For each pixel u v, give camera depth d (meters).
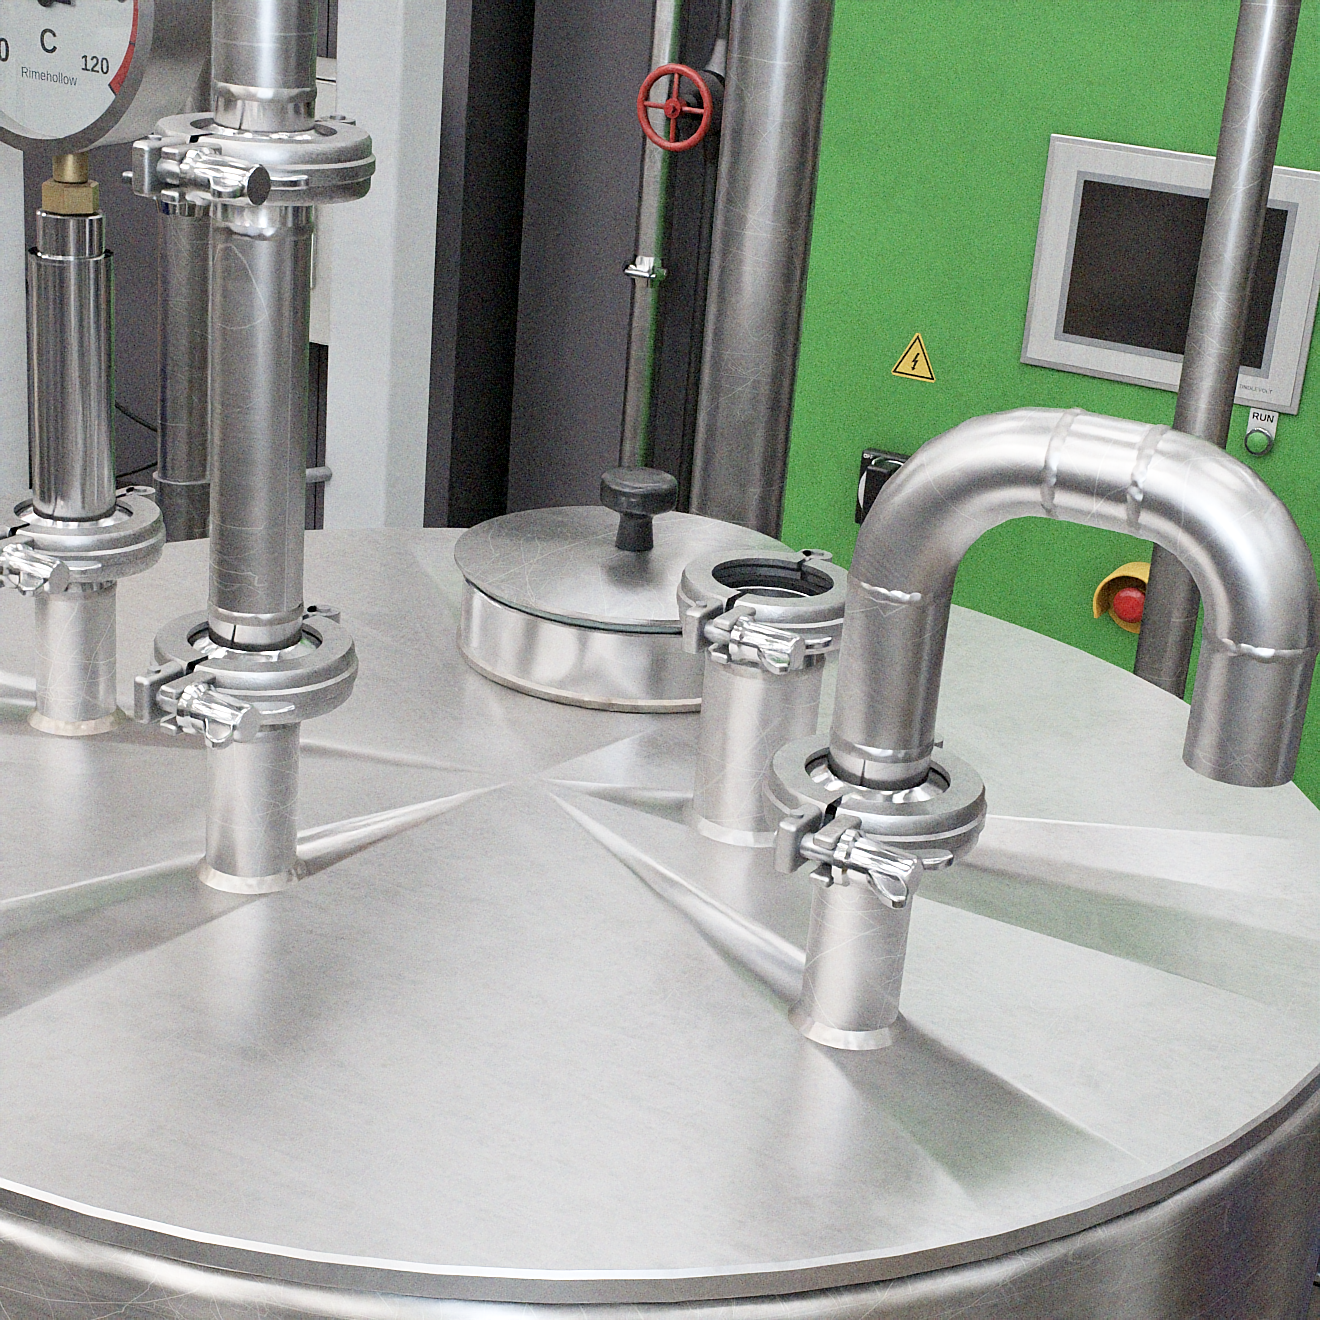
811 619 0.757
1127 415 2.501
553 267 3.484
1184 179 2.395
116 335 3.951
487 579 0.911
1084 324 2.490
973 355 2.570
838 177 2.592
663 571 0.923
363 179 0.659
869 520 0.625
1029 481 0.593
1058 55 2.432
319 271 3.451
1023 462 0.593
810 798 0.635
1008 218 2.507
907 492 0.613
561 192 3.442
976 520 0.609
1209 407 1.191
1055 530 2.579
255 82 0.645
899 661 0.628
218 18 0.645
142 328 3.918
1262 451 2.432
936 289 2.571
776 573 0.809
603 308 3.460
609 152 3.383
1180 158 2.393
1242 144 1.145
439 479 3.696
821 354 2.662
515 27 3.255
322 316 3.471
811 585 0.799
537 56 3.399
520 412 3.585
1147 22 2.377
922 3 2.489
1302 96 2.321
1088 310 2.481
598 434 3.525
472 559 0.932
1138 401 2.491
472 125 3.310
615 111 3.360
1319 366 2.385
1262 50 1.129
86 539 0.798
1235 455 2.455
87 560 0.799
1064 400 2.532
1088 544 2.564
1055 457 0.588
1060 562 2.586
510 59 3.268
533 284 3.510
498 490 3.501
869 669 0.631
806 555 0.809
